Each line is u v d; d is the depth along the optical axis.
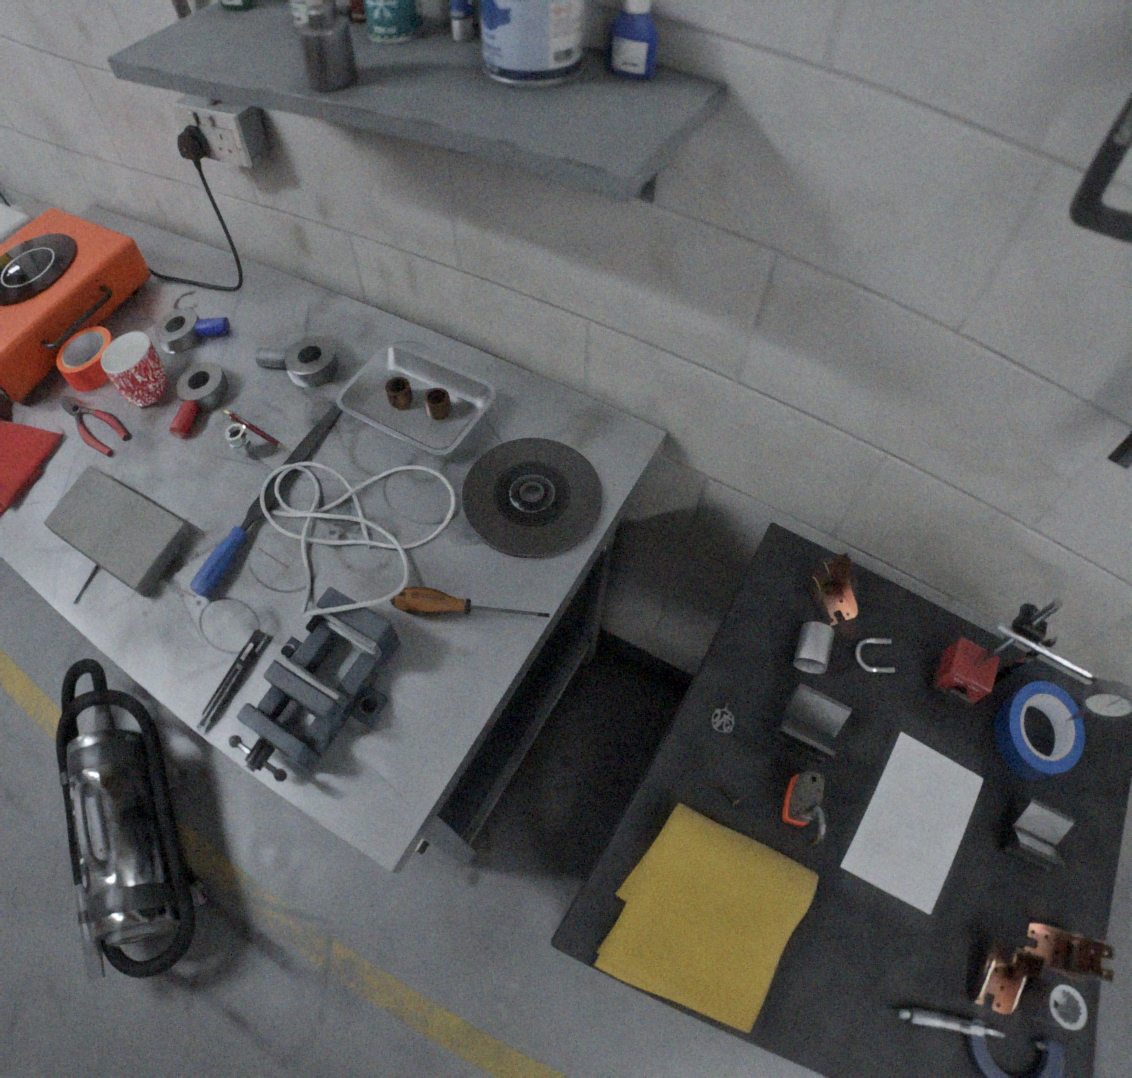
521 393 1.009
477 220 0.839
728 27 0.502
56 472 0.938
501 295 0.931
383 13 0.555
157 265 1.167
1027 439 0.664
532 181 0.748
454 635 0.831
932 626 0.843
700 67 0.546
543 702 1.475
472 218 0.840
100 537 0.850
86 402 1.004
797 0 0.457
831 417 0.803
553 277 0.857
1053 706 0.763
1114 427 0.587
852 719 0.786
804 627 0.812
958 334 0.622
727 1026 0.623
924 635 0.837
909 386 0.705
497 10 0.475
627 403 0.980
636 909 0.678
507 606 0.850
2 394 0.975
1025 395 0.627
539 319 0.933
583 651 1.536
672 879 0.688
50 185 1.317
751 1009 0.617
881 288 0.634
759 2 0.472
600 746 1.622
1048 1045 0.591
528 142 0.482
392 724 0.777
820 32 0.468
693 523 1.128
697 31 0.518
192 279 1.142
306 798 0.733
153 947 1.344
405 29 0.574
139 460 0.948
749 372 0.818
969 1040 0.596
